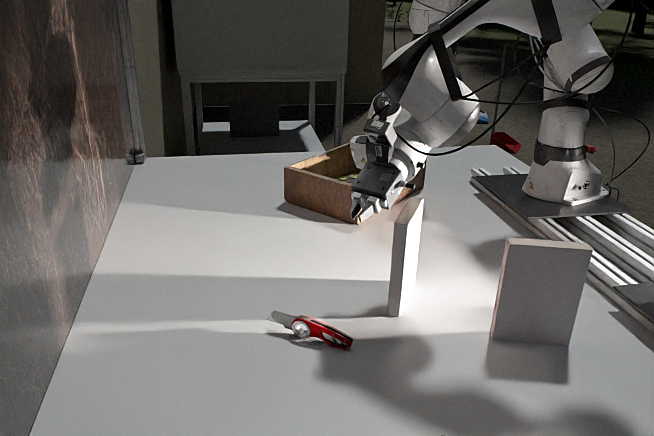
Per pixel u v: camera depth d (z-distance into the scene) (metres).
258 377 0.859
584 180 1.421
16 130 0.764
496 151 1.964
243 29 3.288
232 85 6.284
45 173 0.877
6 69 0.740
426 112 0.906
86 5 1.223
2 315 0.682
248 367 0.880
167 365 0.881
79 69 1.129
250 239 1.293
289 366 0.884
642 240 1.282
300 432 0.759
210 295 1.070
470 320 1.010
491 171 1.766
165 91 3.199
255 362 0.891
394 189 0.918
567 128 1.355
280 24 3.309
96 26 1.313
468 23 0.840
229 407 0.799
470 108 0.898
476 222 1.405
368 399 0.820
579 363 0.904
